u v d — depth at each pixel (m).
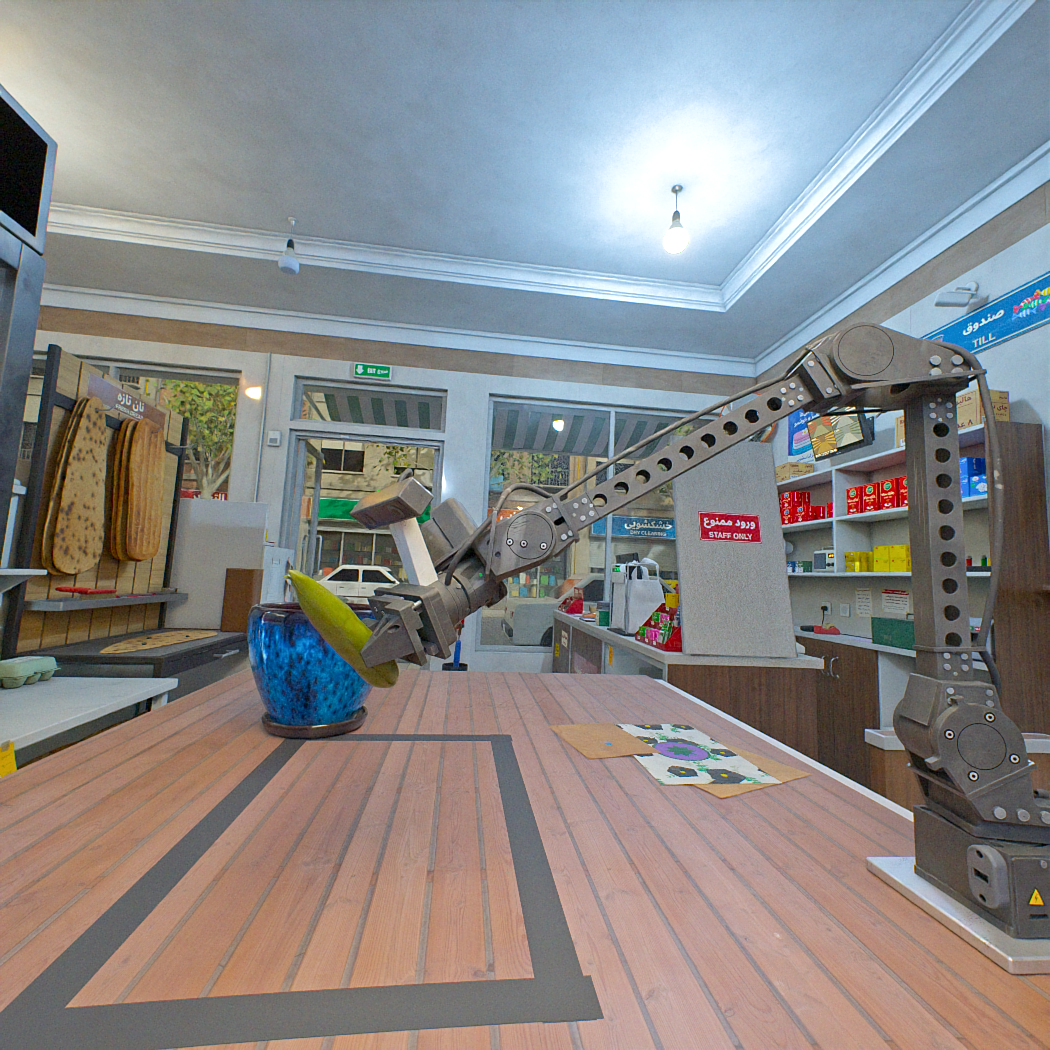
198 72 2.398
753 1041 0.348
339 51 2.263
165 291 4.050
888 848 0.617
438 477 4.343
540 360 4.519
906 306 3.156
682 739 0.991
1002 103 2.233
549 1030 0.348
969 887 0.489
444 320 4.274
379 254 3.602
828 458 3.488
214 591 2.587
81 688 1.521
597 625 2.977
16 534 1.744
